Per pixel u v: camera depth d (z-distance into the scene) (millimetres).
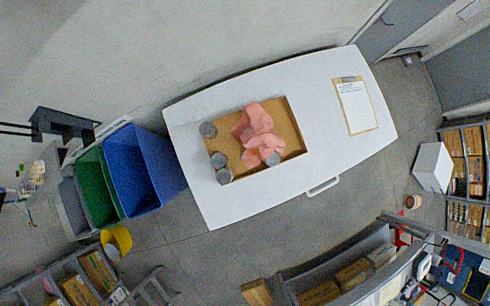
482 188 821
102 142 980
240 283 1624
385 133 830
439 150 1250
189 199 1656
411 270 784
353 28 796
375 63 1719
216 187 818
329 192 1663
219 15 482
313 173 821
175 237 1641
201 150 823
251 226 1649
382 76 1714
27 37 129
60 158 669
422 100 1710
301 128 828
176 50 574
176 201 1655
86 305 860
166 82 757
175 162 1434
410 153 1680
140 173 1240
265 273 1630
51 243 1076
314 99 834
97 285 1270
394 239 1639
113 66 469
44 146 552
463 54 842
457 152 1314
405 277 782
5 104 186
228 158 805
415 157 1679
